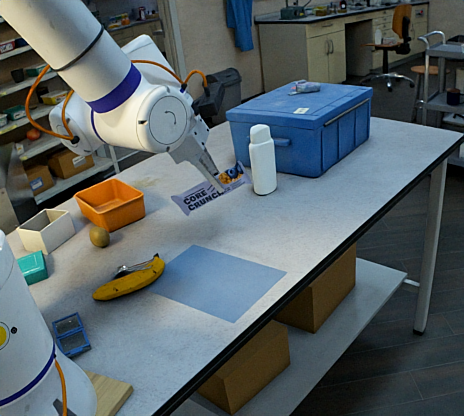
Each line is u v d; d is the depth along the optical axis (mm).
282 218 1070
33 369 552
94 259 1013
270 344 1427
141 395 704
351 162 1289
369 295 1801
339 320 1708
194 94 4209
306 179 1221
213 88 821
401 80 5334
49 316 872
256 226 1052
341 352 1595
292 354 1599
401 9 4359
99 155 3646
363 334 2016
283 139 1179
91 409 651
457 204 2824
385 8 5101
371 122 1553
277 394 1474
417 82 3643
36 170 2994
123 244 1049
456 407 1684
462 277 2261
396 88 5032
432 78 5397
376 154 1325
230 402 1389
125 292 880
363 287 1841
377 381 1814
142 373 738
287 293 864
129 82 593
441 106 2767
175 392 703
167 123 643
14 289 508
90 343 802
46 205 3364
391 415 1688
